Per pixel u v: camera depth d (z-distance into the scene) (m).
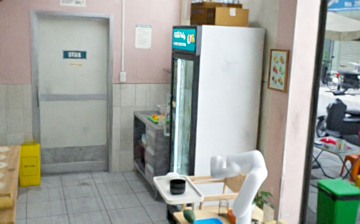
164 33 5.478
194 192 2.970
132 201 4.665
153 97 5.591
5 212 1.813
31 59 4.970
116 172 5.597
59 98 5.283
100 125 5.538
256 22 3.678
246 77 3.495
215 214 2.725
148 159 4.825
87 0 5.070
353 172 5.584
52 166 5.413
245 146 3.618
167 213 4.119
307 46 3.209
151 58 5.481
